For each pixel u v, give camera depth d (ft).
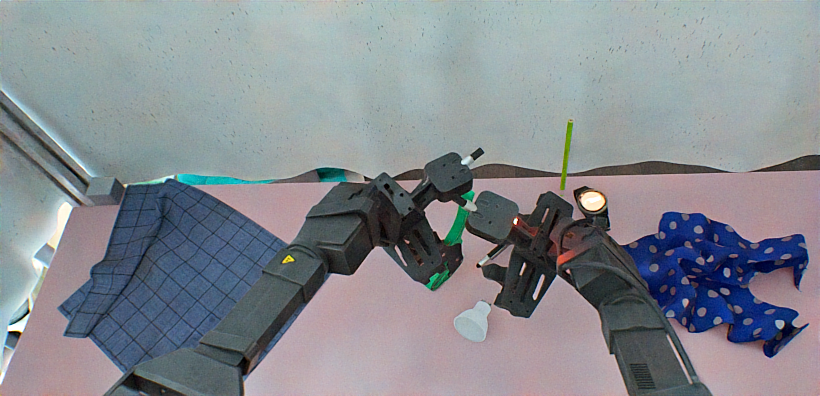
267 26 2.860
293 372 3.189
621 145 3.429
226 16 2.794
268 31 2.885
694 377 1.605
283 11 2.752
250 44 2.944
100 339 3.395
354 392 3.105
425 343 3.186
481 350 3.138
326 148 3.623
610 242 2.167
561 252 2.174
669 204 3.425
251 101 3.225
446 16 2.708
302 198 3.702
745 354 3.007
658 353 1.767
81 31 2.926
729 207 3.380
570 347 3.100
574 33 2.736
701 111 3.168
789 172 3.446
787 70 2.851
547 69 2.936
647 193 3.472
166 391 1.764
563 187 3.443
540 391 3.013
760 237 3.281
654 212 3.411
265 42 2.945
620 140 3.392
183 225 3.669
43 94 3.242
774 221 3.317
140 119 3.451
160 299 3.470
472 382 3.066
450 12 2.696
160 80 3.138
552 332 3.145
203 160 3.713
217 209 3.723
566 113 3.168
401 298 3.320
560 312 3.191
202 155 3.669
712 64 2.908
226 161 3.675
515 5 2.666
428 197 2.571
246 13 2.801
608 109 3.169
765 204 3.368
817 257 3.202
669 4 2.639
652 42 2.811
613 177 3.544
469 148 3.510
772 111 3.068
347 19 2.726
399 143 3.492
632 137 3.371
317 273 2.089
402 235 2.664
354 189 2.344
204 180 5.468
